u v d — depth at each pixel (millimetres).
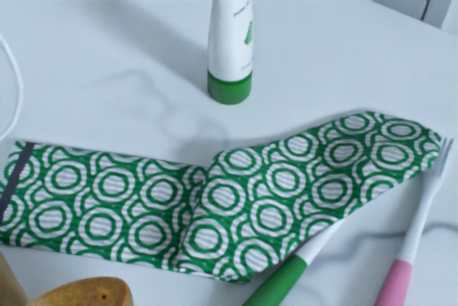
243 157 410
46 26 493
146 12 503
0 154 425
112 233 388
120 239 386
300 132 436
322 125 437
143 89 458
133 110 447
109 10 504
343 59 477
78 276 376
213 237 374
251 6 396
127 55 477
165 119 443
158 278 376
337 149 422
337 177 406
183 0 511
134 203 400
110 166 416
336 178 406
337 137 429
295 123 442
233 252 372
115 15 501
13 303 322
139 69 469
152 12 503
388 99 455
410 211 404
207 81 451
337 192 400
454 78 467
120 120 442
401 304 359
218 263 366
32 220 393
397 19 502
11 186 407
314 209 396
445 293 373
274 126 441
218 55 411
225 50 405
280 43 485
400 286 364
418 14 577
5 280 304
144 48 481
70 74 465
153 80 463
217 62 418
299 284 375
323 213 393
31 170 414
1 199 401
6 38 485
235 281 373
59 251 383
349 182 400
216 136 435
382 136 422
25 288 372
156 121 442
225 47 403
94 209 398
